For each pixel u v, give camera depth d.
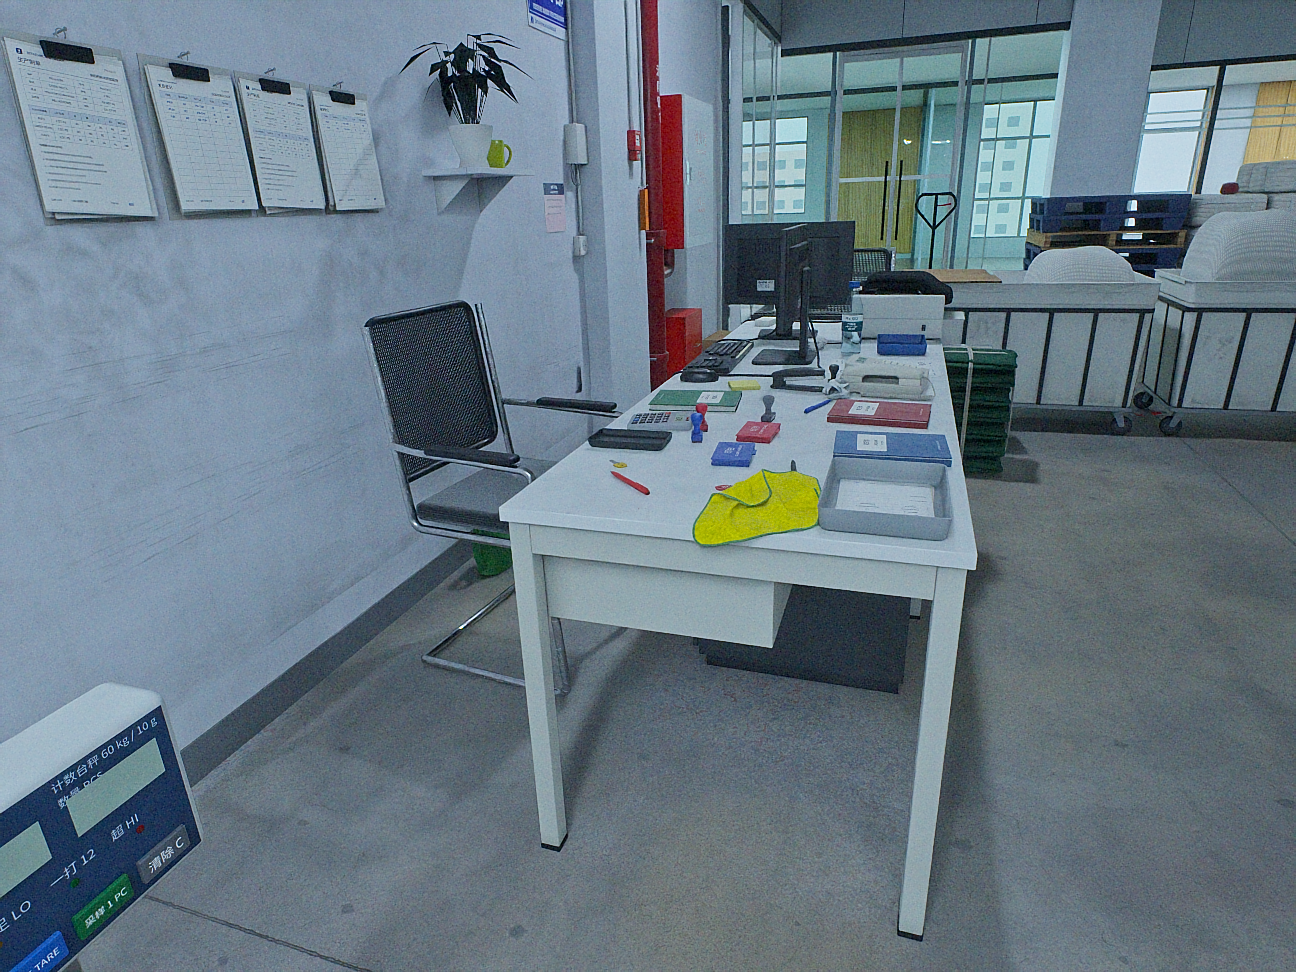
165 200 1.598
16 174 1.330
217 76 1.669
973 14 7.492
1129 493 3.244
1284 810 1.586
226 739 1.850
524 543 1.321
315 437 2.063
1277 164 6.233
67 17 1.389
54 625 1.450
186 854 0.671
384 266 2.279
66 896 0.572
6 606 1.368
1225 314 3.692
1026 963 1.293
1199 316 3.723
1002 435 3.443
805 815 1.620
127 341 1.543
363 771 1.796
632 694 2.041
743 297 2.784
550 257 3.323
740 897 1.435
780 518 1.188
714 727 1.901
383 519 2.368
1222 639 2.186
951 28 7.586
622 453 1.557
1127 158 7.366
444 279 2.578
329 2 1.990
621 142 3.682
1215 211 6.389
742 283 2.762
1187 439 3.898
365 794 1.725
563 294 3.477
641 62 3.797
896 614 1.915
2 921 0.531
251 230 1.811
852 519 1.134
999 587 2.518
